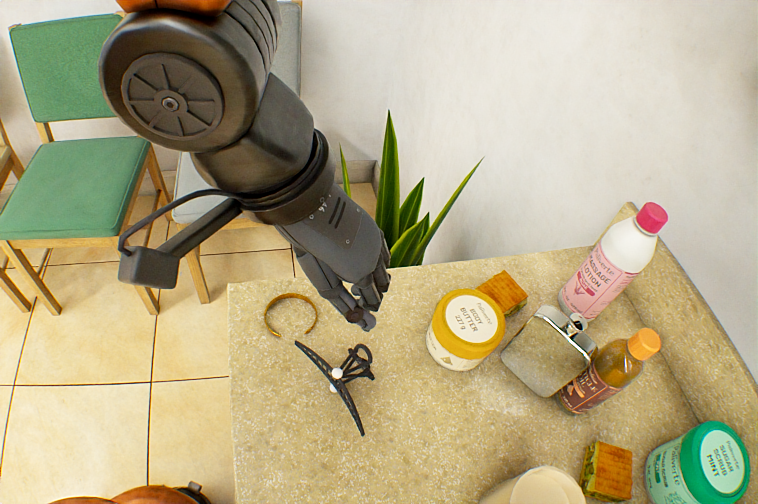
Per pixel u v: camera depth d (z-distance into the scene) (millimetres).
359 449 367
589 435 396
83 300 1349
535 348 395
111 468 986
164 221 1673
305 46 1435
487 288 487
